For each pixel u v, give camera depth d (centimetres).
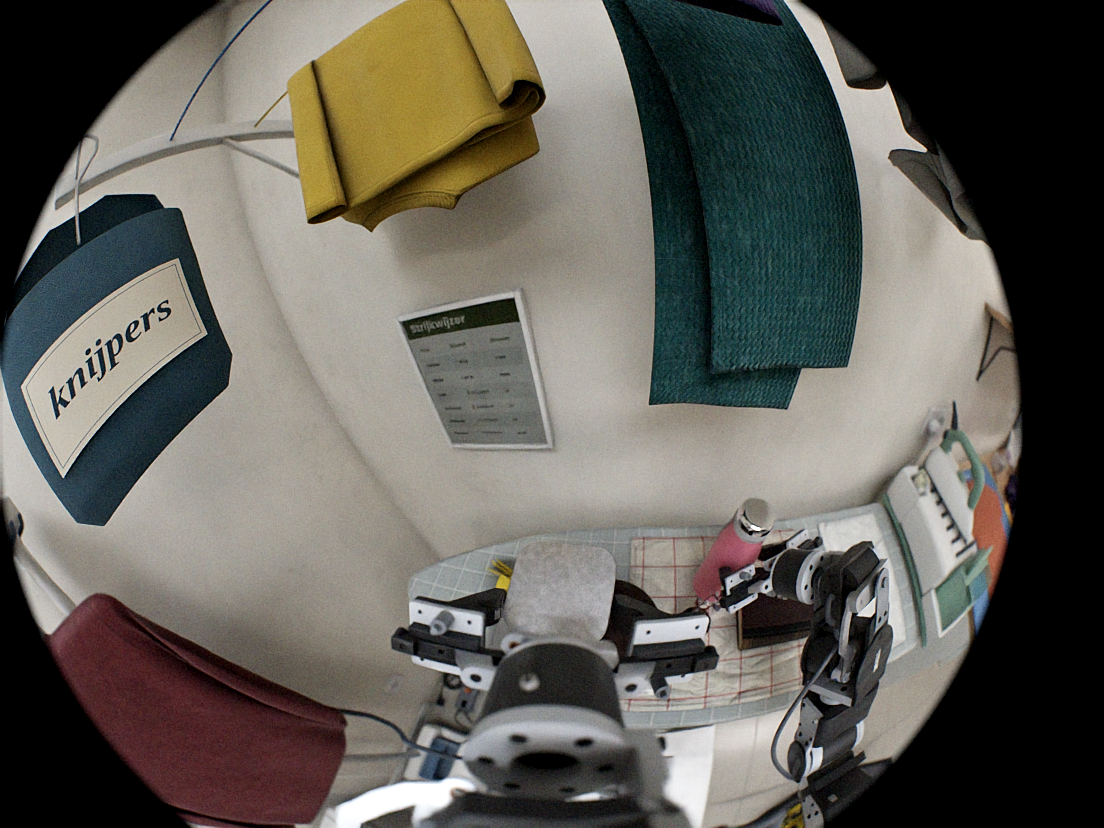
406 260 40.6
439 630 12.4
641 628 12.1
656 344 25.7
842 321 14.9
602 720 5.8
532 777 5.3
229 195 31.8
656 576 43.9
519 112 13.9
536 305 40.8
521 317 40.2
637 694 9.2
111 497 6.2
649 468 54.3
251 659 35.2
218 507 38.7
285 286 48.5
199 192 24.4
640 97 12.0
